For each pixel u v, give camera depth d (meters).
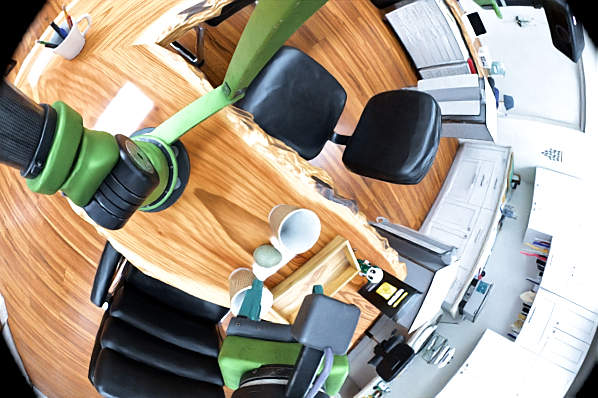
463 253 1.691
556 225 1.028
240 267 0.509
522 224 1.662
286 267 0.578
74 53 0.139
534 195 1.410
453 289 1.562
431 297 1.001
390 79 1.577
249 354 0.115
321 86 0.819
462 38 1.073
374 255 0.763
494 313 1.432
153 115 0.327
